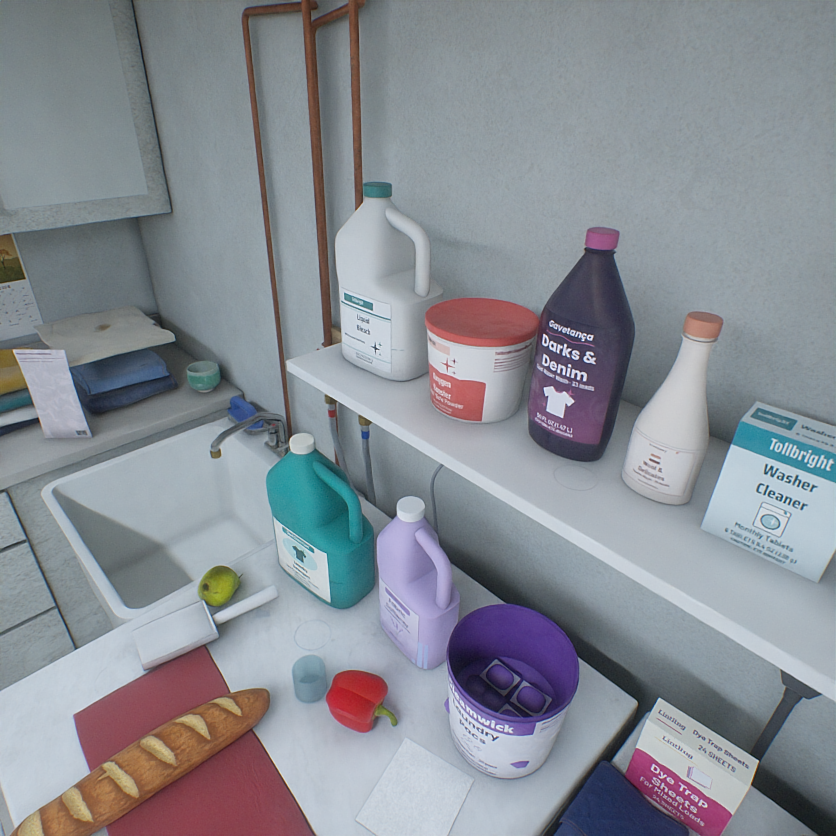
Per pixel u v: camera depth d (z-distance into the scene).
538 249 0.868
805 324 0.648
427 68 0.901
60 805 0.699
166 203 1.754
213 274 1.723
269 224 1.367
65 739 0.818
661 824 0.728
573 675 0.773
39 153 1.490
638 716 1.059
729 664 0.877
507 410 0.784
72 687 0.887
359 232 0.820
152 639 0.948
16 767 0.785
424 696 0.886
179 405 1.778
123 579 1.668
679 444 0.603
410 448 1.292
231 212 1.513
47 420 1.572
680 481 0.622
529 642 0.858
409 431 0.763
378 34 0.949
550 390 0.686
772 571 0.559
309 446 0.958
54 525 1.623
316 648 0.955
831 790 0.825
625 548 0.582
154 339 1.735
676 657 0.947
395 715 0.859
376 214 0.818
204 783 0.770
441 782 0.777
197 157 1.544
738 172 0.644
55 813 0.693
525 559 1.137
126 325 1.824
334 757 0.805
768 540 0.564
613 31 0.687
